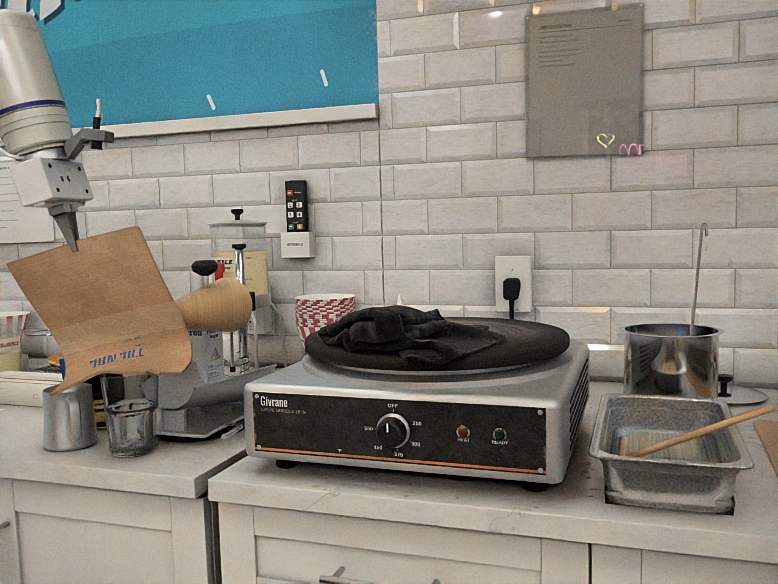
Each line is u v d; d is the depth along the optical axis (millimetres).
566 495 902
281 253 1700
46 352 1999
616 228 1491
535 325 1187
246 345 1369
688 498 832
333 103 1783
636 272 1486
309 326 1550
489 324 1212
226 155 1761
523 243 1553
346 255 1685
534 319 1563
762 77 1379
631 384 1212
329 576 932
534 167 1533
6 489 1141
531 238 1548
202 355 1389
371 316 942
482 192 1571
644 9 1434
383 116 1625
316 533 971
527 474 879
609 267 1503
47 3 2026
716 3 1392
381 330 921
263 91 1840
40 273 1106
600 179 1490
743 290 1424
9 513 1143
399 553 942
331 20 1765
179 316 1137
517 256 1519
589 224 1506
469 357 935
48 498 1115
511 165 1545
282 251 1699
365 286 1680
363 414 939
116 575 1095
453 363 933
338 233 1688
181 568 1047
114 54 1972
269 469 1028
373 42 1736
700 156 1426
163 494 1019
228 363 1817
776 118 1378
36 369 1702
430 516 894
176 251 1832
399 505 906
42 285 1116
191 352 1147
